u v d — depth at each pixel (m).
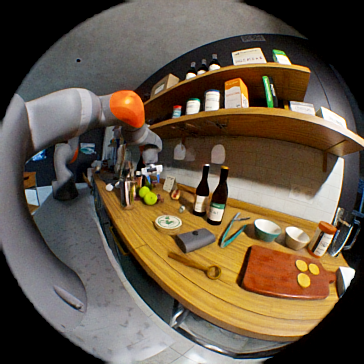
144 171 0.714
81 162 3.480
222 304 0.112
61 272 0.081
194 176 0.846
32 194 1.221
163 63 0.946
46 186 2.180
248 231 0.369
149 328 0.087
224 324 0.073
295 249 0.206
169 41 0.510
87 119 0.163
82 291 0.102
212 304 0.115
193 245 0.254
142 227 0.343
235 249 0.272
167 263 0.215
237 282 0.159
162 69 1.029
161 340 0.059
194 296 0.134
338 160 0.159
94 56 0.400
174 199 0.670
